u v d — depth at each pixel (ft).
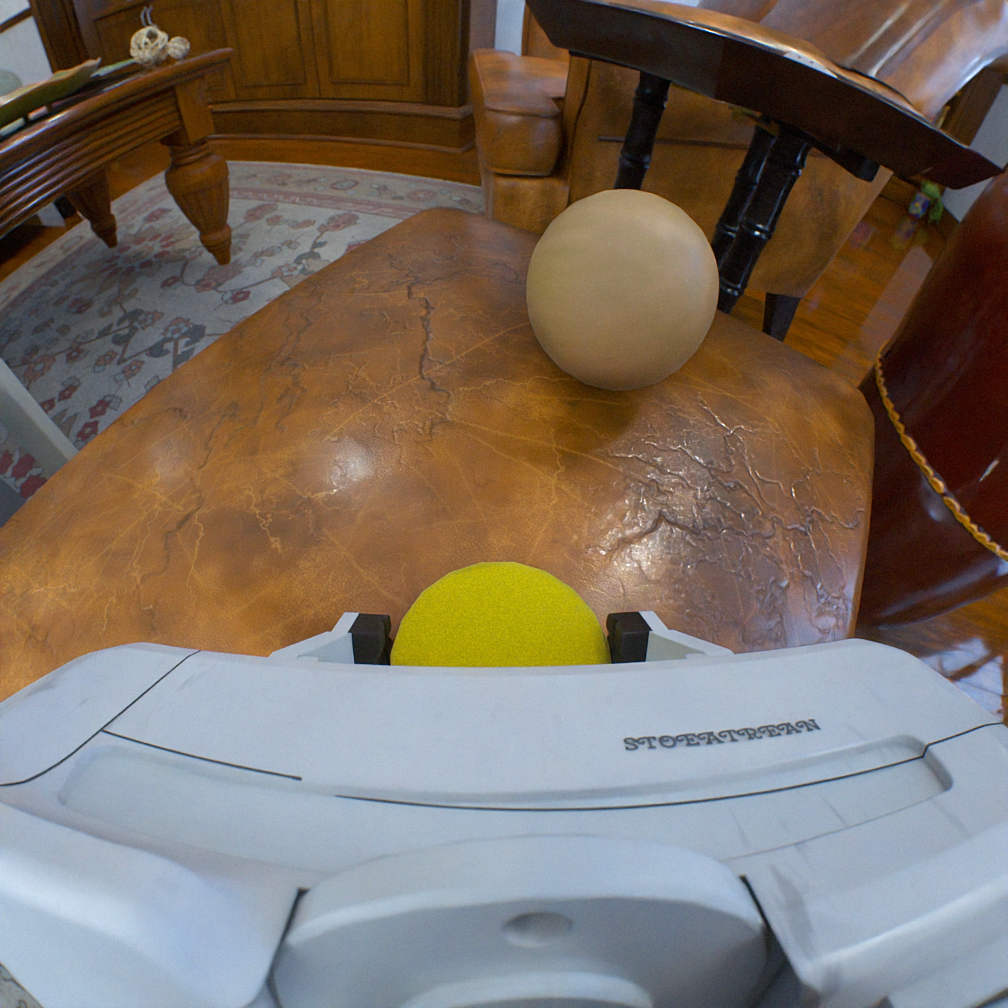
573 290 0.549
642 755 0.217
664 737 0.228
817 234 2.339
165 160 5.416
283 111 5.213
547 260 0.572
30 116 1.910
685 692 0.269
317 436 0.664
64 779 0.166
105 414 2.552
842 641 0.310
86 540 0.573
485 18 4.239
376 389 0.727
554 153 2.103
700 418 0.731
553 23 0.760
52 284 3.496
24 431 1.380
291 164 4.874
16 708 0.187
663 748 0.221
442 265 0.953
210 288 3.312
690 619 0.555
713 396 0.761
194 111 2.385
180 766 0.201
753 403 0.772
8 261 3.946
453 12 3.760
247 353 0.833
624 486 0.643
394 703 0.269
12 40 5.637
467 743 0.233
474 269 0.939
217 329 3.014
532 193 2.258
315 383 0.747
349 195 4.273
